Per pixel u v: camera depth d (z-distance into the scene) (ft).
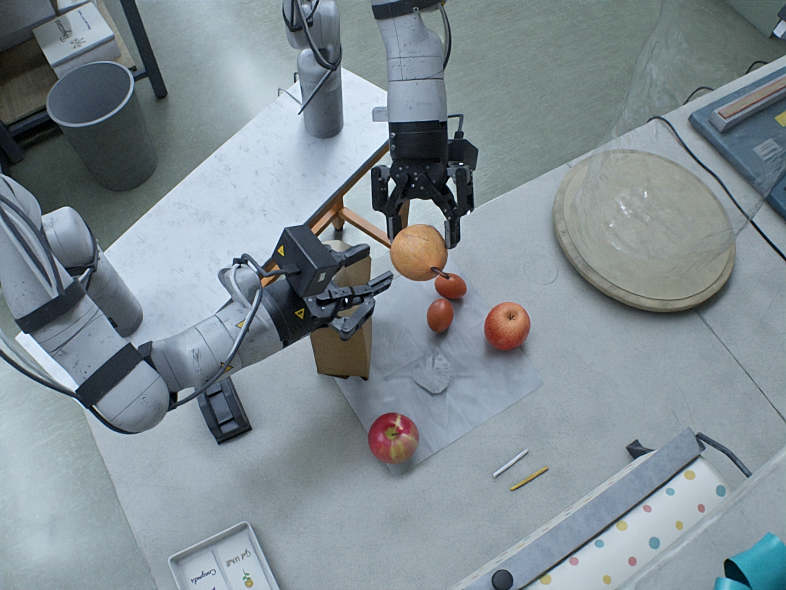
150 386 1.942
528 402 3.136
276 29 8.752
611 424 3.088
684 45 8.934
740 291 3.484
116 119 6.299
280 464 2.951
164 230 4.122
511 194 3.761
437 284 3.313
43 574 5.208
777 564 0.875
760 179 3.778
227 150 4.466
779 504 1.019
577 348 3.286
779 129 4.009
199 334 2.108
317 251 2.093
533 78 8.405
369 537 2.801
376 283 2.453
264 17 8.882
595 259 3.402
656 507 2.253
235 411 2.892
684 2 9.482
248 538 2.758
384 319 3.333
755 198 3.825
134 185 7.284
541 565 2.142
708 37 9.072
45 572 5.218
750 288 3.496
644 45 8.874
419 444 3.015
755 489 1.033
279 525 2.813
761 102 3.982
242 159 4.428
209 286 3.929
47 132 7.743
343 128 4.592
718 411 3.128
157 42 8.595
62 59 7.097
